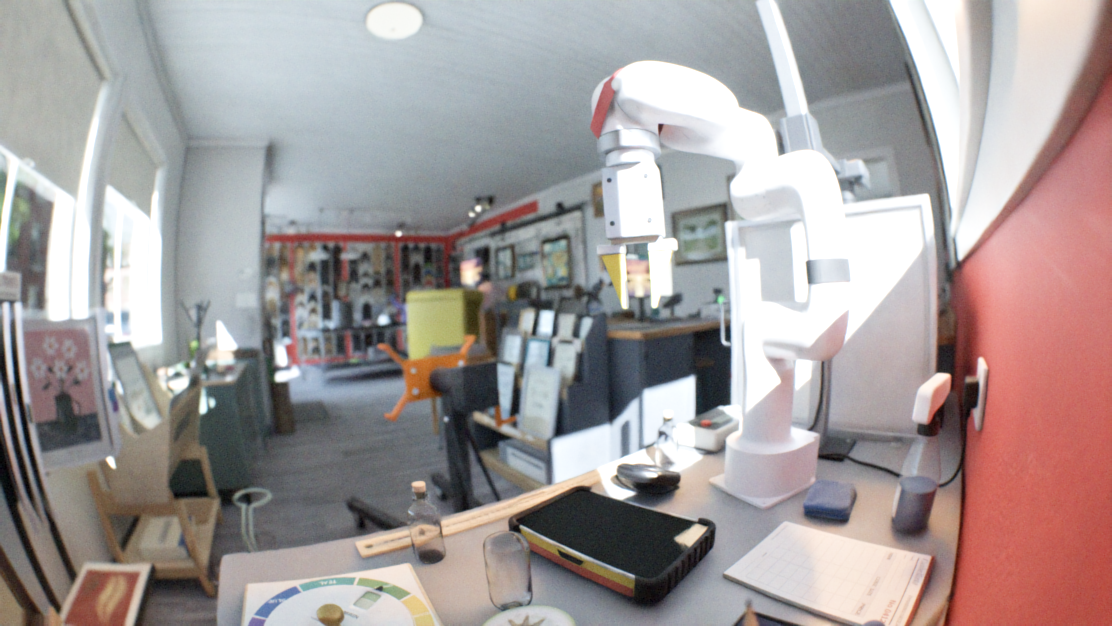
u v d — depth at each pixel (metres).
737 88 2.886
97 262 1.122
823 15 1.733
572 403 2.197
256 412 2.652
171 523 1.105
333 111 2.935
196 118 2.366
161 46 1.382
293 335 7.156
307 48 2.000
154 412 1.352
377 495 2.202
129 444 0.866
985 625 0.081
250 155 3.056
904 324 0.585
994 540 0.134
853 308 0.674
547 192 6.141
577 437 2.213
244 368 2.336
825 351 0.443
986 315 0.345
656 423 2.277
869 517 0.385
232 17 1.456
